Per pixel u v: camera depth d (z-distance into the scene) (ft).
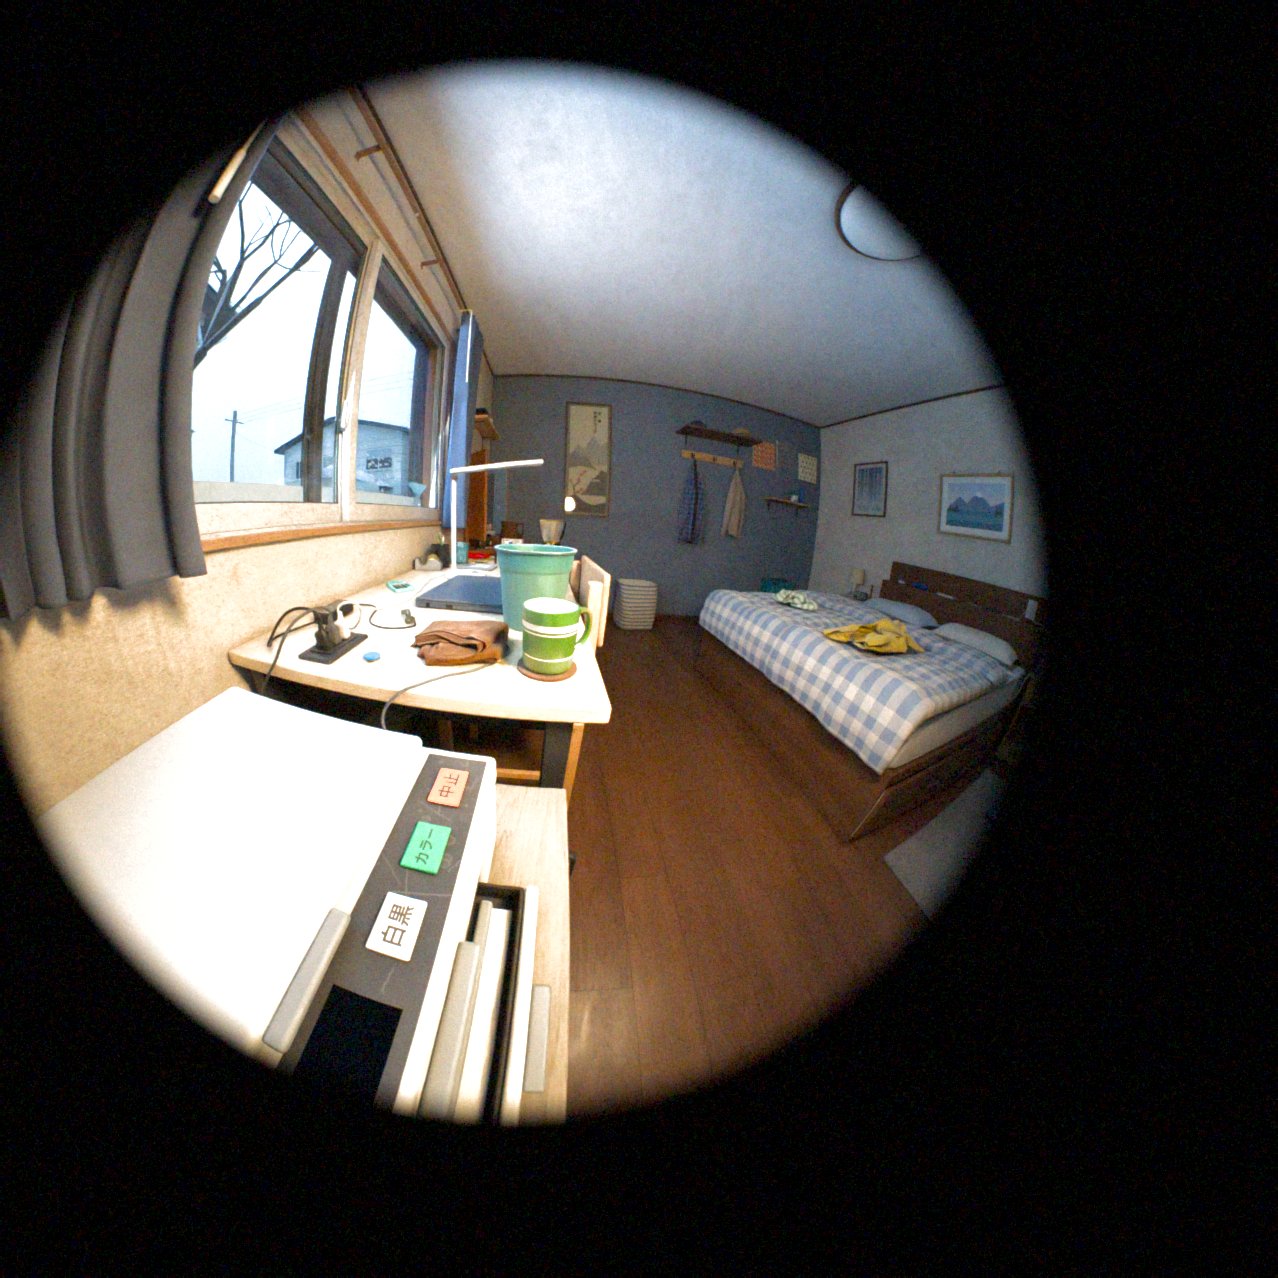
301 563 1.982
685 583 9.253
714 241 2.199
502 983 0.368
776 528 8.385
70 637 0.432
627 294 4.030
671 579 9.278
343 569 2.538
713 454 8.135
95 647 0.546
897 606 3.874
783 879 1.504
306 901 0.286
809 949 0.762
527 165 1.535
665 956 1.192
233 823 0.375
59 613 0.387
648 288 3.729
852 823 1.537
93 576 0.514
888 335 2.020
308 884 0.317
